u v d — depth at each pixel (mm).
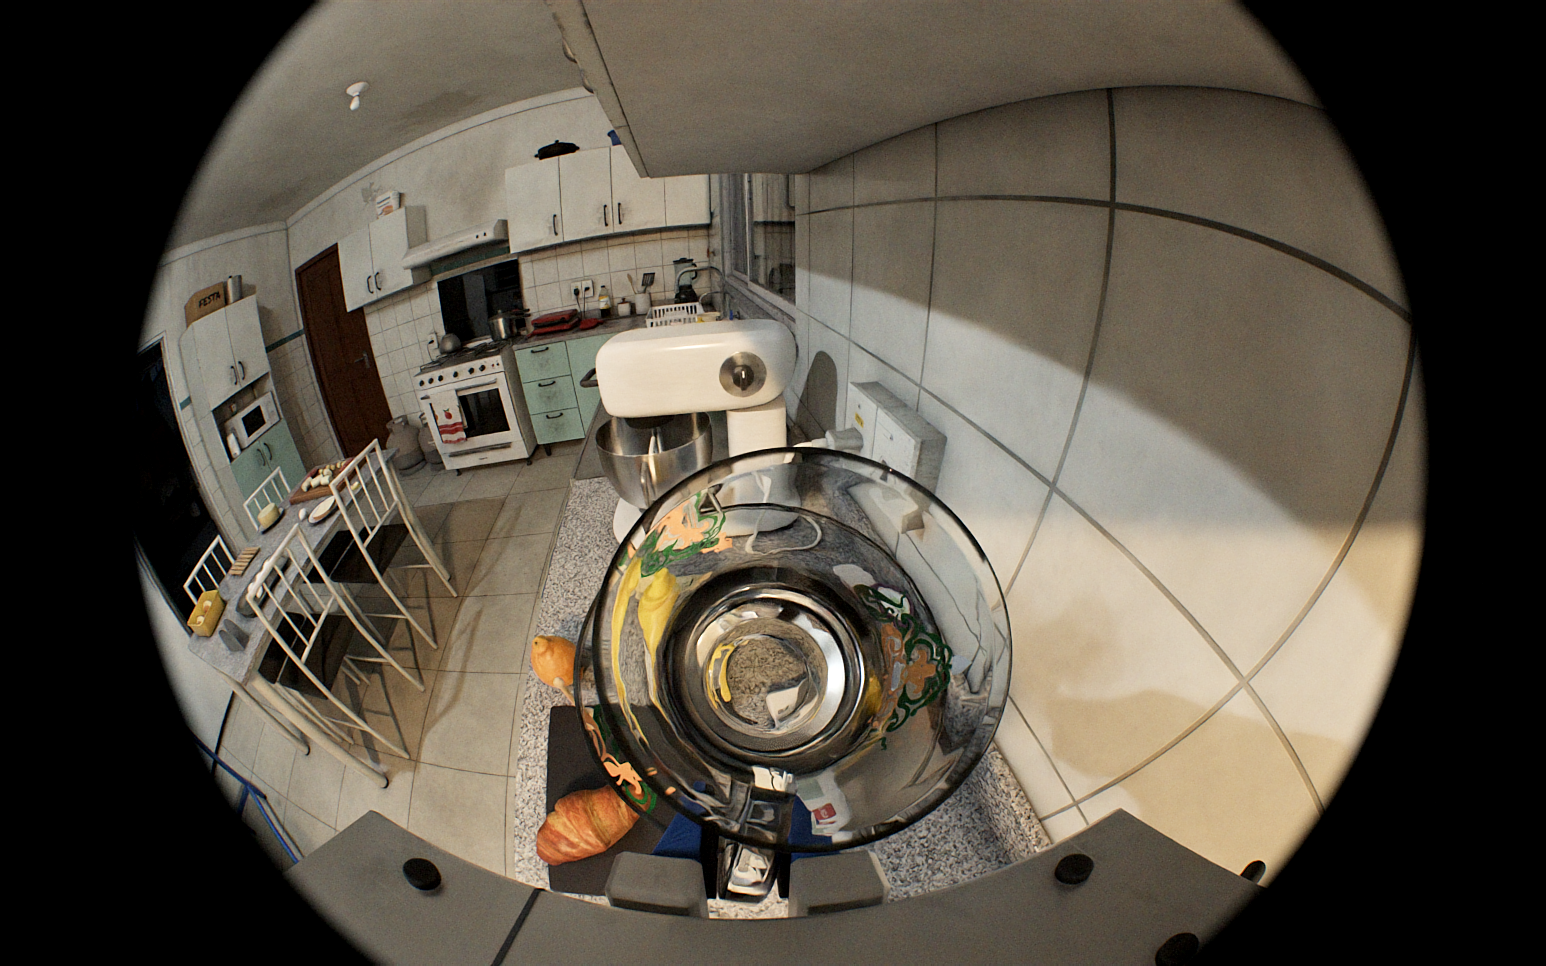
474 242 1844
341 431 2382
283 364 1570
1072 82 121
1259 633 83
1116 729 171
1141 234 140
